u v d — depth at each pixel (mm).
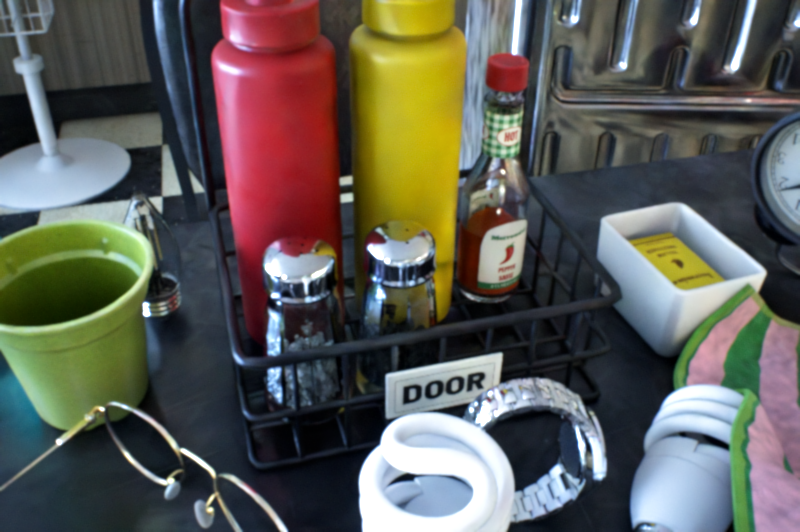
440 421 291
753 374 455
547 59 983
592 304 393
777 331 480
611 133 1047
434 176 413
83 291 441
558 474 376
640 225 515
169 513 374
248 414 375
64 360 375
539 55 986
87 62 2340
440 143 403
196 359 463
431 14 369
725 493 340
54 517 370
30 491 382
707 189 638
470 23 1469
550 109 1023
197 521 371
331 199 413
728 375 454
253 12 348
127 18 2297
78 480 389
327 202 410
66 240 427
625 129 1041
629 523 374
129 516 372
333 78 381
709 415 362
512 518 371
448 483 305
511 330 489
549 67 989
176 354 466
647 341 477
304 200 398
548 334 487
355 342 365
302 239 373
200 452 405
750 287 449
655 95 1026
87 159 2168
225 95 371
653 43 973
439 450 270
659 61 987
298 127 375
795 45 976
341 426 417
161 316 480
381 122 393
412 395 388
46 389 390
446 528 253
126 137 2335
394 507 262
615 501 384
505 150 443
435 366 382
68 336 363
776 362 463
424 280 381
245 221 409
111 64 2361
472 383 395
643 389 448
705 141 1062
